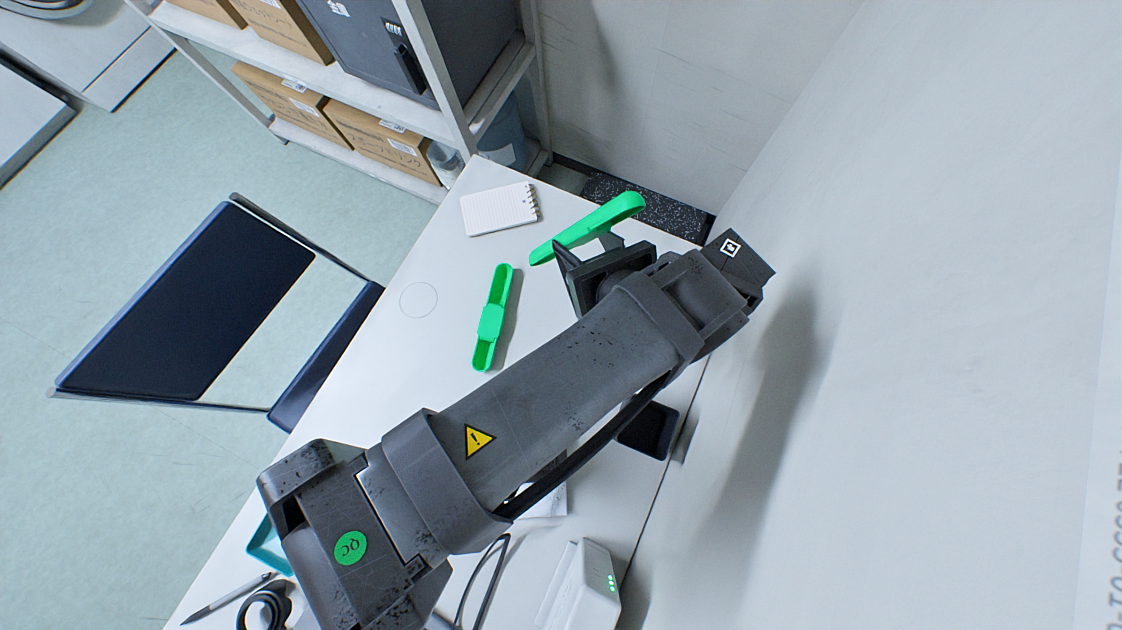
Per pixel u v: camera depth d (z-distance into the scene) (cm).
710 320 21.5
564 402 17.9
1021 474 13.9
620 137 128.6
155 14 110.6
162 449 128.3
